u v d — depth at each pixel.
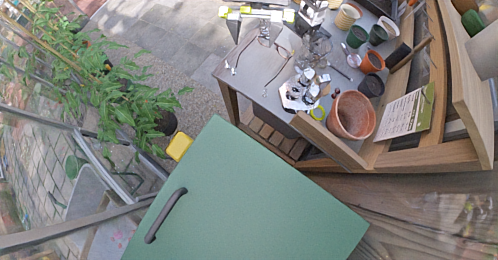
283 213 0.274
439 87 0.245
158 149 0.974
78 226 0.305
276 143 1.242
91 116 1.448
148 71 1.497
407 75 0.445
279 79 0.581
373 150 0.460
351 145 0.554
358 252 0.352
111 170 1.379
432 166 0.205
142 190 1.361
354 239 0.266
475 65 0.091
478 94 0.089
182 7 1.607
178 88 1.470
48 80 1.116
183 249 0.265
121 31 1.584
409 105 0.331
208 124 0.292
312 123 0.460
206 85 1.471
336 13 0.632
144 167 1.386
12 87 1.123
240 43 0.600
